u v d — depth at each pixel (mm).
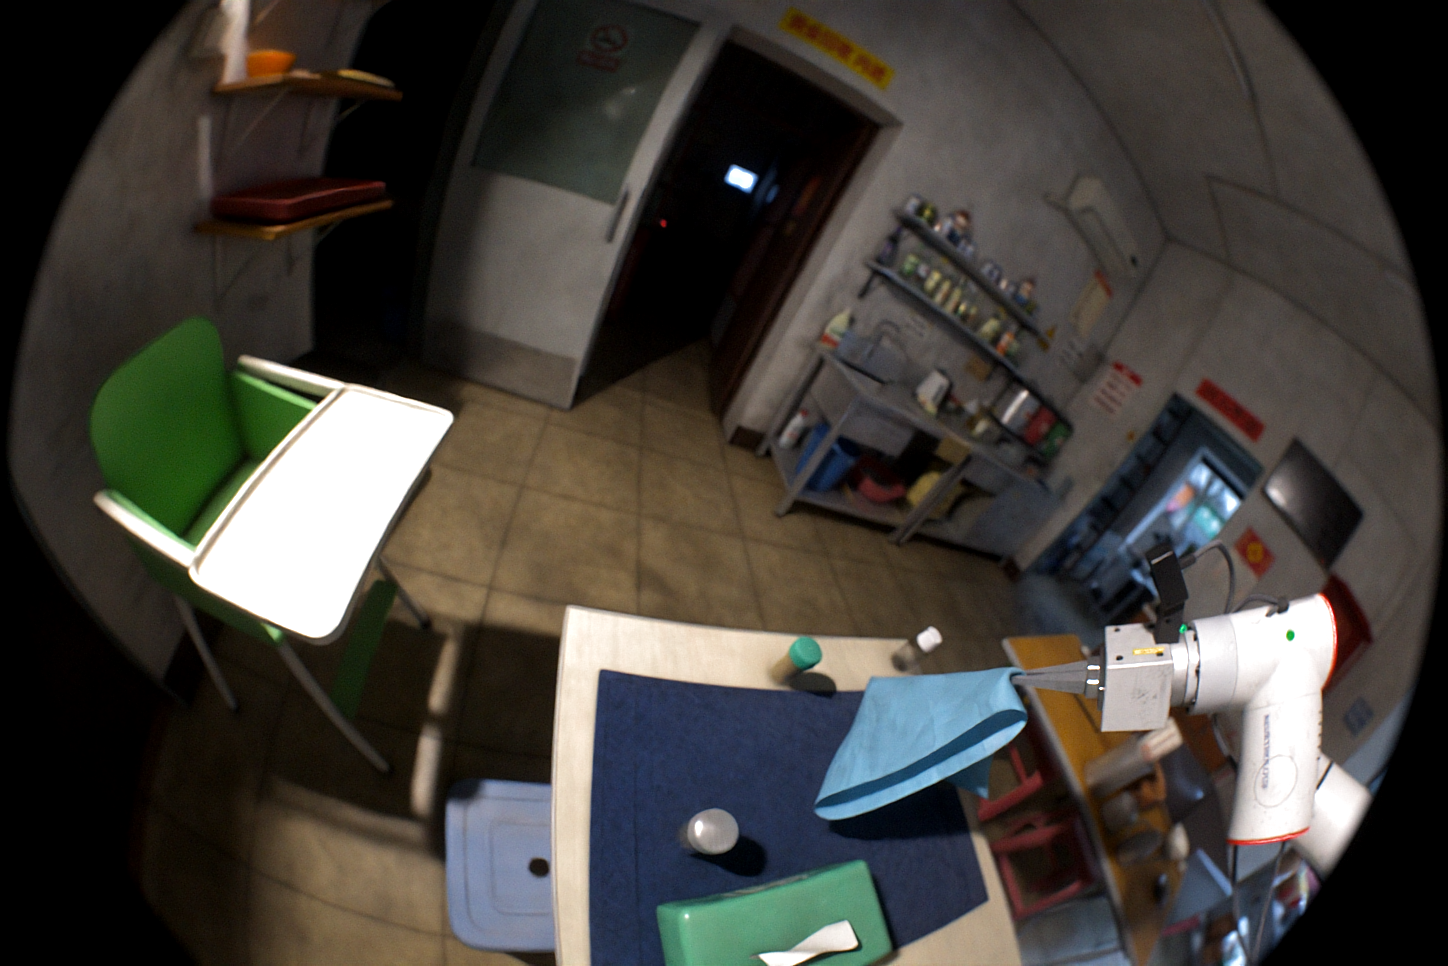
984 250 1870
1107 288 2033
